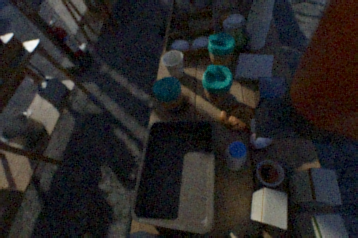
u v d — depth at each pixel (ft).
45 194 4.982
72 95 7.000
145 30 8.115
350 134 0.402
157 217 1.451
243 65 2.010
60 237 4.298
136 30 8.186
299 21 6.090
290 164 1.445
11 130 5.045
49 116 5.453
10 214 4.051
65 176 5.145
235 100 1.871
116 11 9.715
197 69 2.222
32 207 4.882
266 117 0.833
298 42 5.610
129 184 4.560
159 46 7.166
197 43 2.377
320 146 3.971
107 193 4.585
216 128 1.762
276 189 1.381
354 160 3.685
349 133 0.400
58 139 5.919
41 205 4.851
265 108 0.853
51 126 5.208
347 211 3.330
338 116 0.369
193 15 2.695
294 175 1.272
